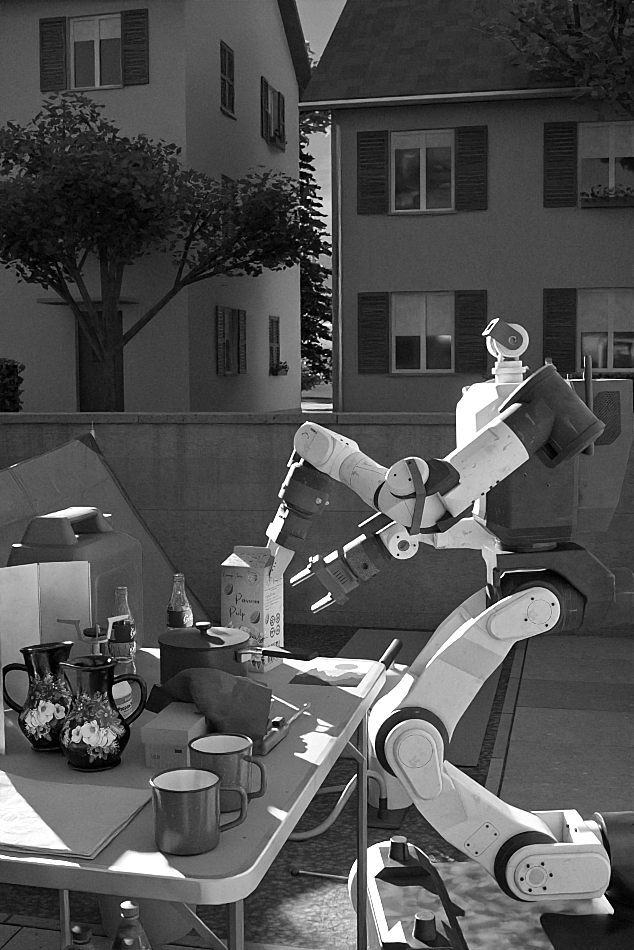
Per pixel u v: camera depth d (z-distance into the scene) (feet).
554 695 14.382
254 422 18.455
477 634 7.008
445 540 8.107
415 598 18.194
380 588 18.311
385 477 6.516
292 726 5.888
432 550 18.065
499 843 7.235
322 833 10.102
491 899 7.581
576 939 7.012
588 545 17.511
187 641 6.434
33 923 8.409
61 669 5.489
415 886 7.635
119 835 4.486
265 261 62.773
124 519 16.333
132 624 6.703
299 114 102.215
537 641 17.303
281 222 61.368
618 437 6.899
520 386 6.363
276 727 5.658
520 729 13.023
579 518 6.957
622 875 7.223
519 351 6.954
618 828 7.318
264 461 18.565
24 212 58.136
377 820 10.249
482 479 6.281
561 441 6.317
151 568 16.208
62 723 5.389
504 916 7.336
